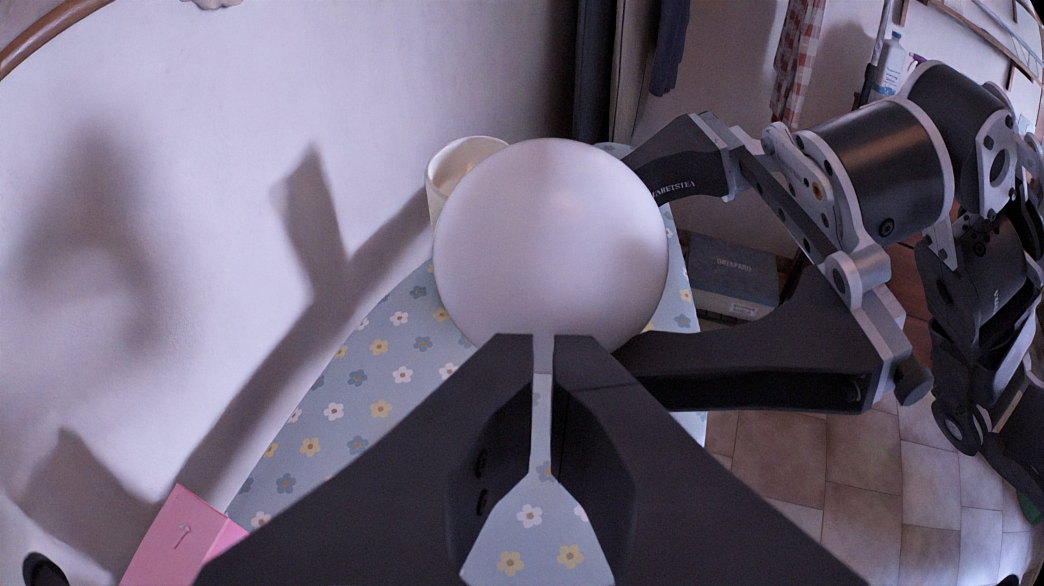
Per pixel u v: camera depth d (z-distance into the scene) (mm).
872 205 136
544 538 370
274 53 413
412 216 784
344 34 498
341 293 652
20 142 192
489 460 89
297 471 410
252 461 538
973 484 1086
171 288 378
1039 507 125
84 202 268
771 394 136
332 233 598
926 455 1218
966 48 909
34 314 238
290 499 389
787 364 117
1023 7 481
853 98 1279
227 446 490
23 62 165
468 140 466
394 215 731
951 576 877
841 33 1155
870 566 1001
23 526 209
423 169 774
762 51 1328
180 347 402
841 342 112
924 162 128
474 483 82
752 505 61
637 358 142
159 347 376
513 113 1079
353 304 687
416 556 55
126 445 347
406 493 66
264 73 411
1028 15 518
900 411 1357
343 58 512
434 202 438
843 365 108
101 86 249
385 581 51
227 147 400
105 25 228
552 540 369
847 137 140
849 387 118
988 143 112
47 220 237
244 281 471
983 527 950
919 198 132
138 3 248
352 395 471
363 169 622
